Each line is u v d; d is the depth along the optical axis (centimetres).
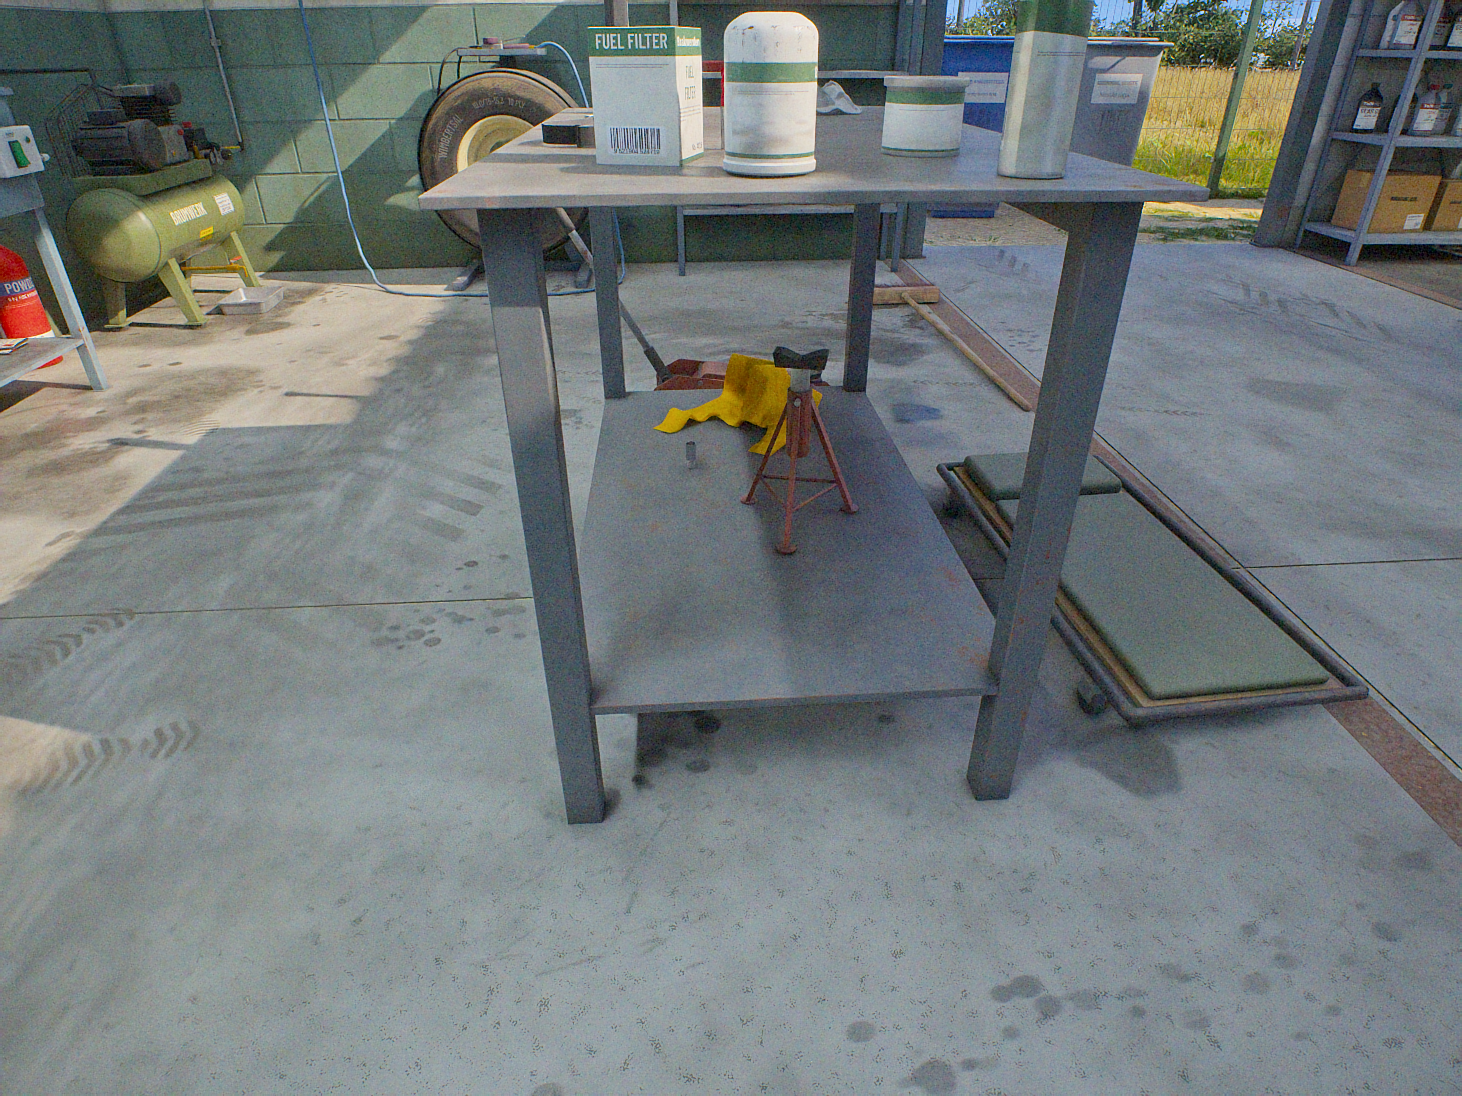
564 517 94.2
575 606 100.4
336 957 101.3
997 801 122.6
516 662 150.5
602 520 151.4
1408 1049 91.0
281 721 137.2
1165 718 127.3
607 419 192.1
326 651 153.2
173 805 121.7
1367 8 405.2
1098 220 81.8
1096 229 82.2
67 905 107.0
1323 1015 94.6
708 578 134.9
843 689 111.7
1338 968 99.5
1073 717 137.9
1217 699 129.9
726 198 74.6
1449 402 260.9
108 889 109.2
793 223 422.1
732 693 111.0
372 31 367.5
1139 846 115.4
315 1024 94.2
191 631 158.4
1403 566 177.5
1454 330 329.1
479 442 233.9
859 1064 90.6
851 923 105.5
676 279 396.0
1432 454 227.0
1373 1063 89.8
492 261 79.7
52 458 225.6
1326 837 116.3
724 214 417.8
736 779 126.5
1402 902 107.1
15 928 104.0
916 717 138.0
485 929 104.8
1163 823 118.8
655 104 87.0
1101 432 239.4
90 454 227.9
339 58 371.5
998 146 108.7
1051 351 92.2
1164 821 119.1
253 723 136.7
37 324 286.5
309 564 179.0
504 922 105.6
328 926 105.0
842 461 172.6
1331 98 427.3
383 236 411.0
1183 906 107.2
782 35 75.1
